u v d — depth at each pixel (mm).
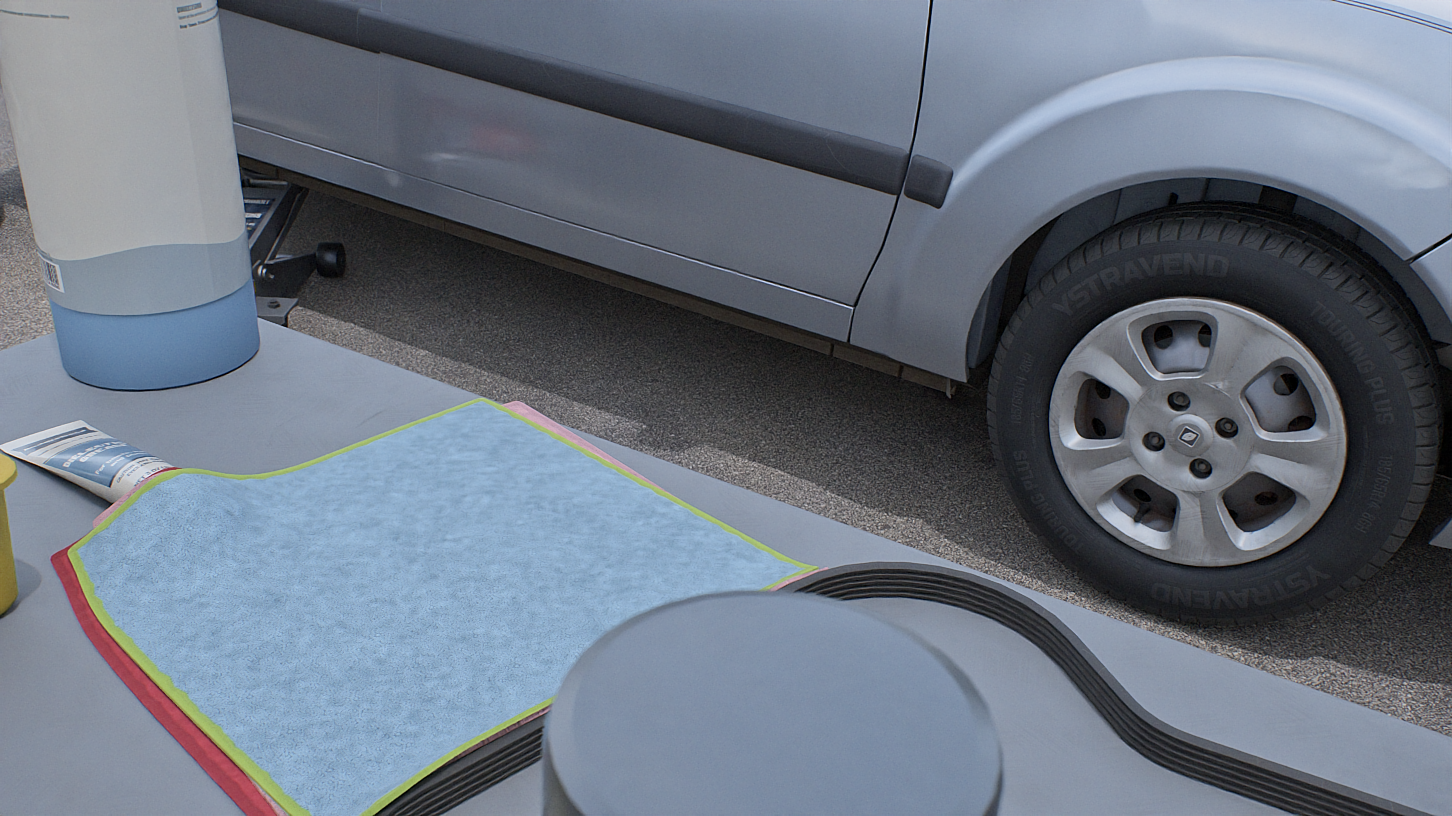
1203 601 1789
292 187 2746
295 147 2490
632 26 1962
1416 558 2040
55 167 694
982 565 1965
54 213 709
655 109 1976
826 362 2606
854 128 1826
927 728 172
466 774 469
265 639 545
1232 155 1559
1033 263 2080
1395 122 1473
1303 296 1585
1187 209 1707
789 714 173
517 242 2346
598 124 2056
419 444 702
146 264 722
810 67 1831
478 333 2656
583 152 2095
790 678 180
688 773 162
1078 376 1788
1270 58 1529
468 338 2631
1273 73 1526
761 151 1906
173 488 602
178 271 733
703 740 168
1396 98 1475
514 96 2126
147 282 727
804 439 2305
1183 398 1750
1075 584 1930
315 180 2630
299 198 2774
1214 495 1735
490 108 2164
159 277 729
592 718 170
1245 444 1692
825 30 1803
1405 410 1570
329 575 588
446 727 501
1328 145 1507
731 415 2376
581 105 2050
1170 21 1575
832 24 1795
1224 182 1894
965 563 1968
